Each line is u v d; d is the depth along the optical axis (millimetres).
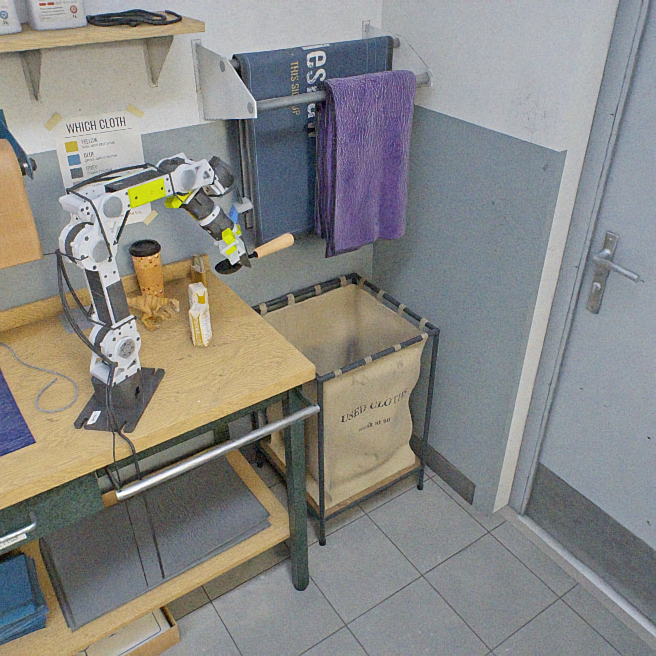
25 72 1425
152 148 1672
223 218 1410
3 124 1370
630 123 1466
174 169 1279
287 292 2165
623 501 1841
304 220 1844
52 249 1645
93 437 1309
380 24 1890
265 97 1594
